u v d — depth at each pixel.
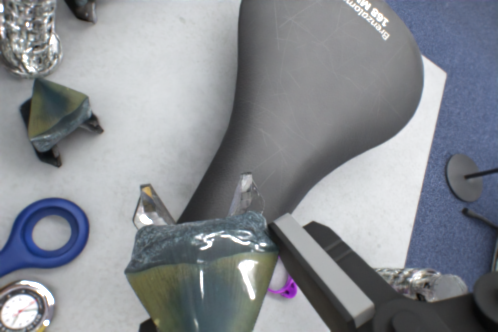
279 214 0.209
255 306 0.081
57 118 0.194
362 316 0.071
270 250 0.094
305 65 0.235
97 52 0.250
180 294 0.080
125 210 0.232
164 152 0.250
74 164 0.227
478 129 1.554
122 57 0.256
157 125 0.253
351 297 0.074
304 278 0.089
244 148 0.208
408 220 0.317
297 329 0.255
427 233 1.306
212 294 0.079
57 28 0.244
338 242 0.092
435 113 0.363
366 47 0.254
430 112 0.360
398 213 0.314
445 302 0.071
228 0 0.302
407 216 0.317
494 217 1.458
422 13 1.604
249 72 0.231
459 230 1.369
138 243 0.097
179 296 0.080
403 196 0.321
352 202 0.299
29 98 0.227
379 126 0.259
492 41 1.754
